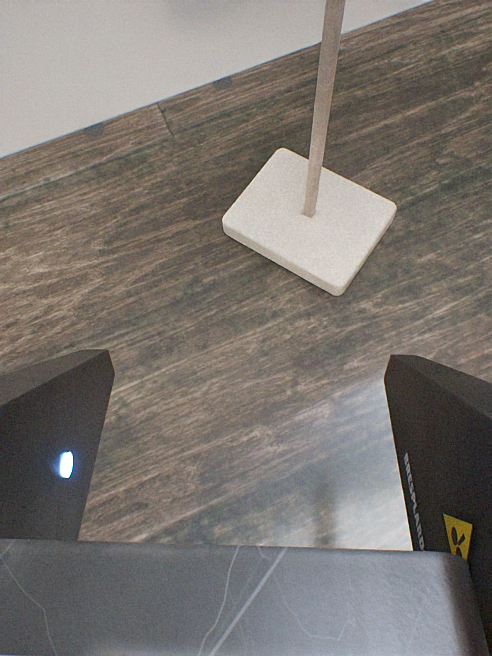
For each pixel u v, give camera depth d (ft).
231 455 0.722
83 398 0.394
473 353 0.761
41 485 0.320
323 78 0.592
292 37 0.967
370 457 0.713
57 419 0.344
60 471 0.351
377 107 0.937
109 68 0.871
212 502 0.700
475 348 0.763
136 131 0.941
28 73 0.823
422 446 0.360
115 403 0.756
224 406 0.748
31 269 0.845
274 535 0.682
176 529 0.690
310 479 0.705
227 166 0.904
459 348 0.764
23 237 0.868
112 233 0.864
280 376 0.760
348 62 0.980
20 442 0.290
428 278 0.808
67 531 0.366
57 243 0.861
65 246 0.858
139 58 0.878
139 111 0.958
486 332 0.771
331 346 0.774
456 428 0.300
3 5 0.729
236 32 0.911
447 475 0.313
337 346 0.774
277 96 0.957
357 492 0.697
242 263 0.832
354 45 0.995
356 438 0.723
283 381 0.757
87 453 0.406
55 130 0.929
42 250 0.858
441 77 0.956
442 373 0.368
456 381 0.342
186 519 0.694
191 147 0.922
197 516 0.694
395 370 0.433
